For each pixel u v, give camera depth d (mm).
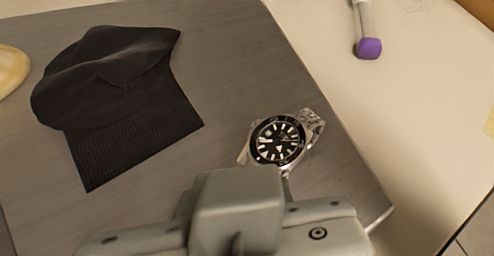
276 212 116
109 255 109
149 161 234
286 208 147
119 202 210
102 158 225
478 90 485
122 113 251
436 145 385
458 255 1076
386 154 356
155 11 350
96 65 252
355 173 271
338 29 505
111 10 334
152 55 285
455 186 349
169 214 213
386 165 346
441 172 358
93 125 238
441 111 430
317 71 424
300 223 137
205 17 365
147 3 356
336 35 493
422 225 307
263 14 397
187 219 133
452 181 353
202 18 362
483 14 643
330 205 152
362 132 370
